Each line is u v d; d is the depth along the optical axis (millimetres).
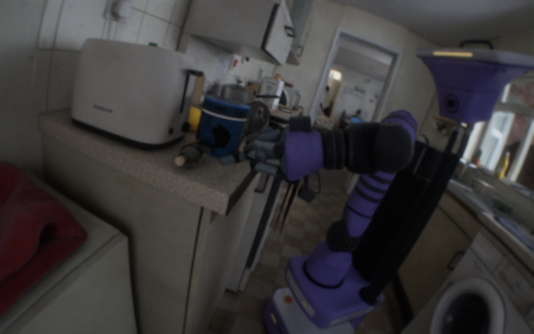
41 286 210
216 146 482
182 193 380
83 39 444
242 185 425
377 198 654
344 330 886
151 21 662
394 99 2809
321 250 783
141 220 429
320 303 676
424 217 608
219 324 1012
